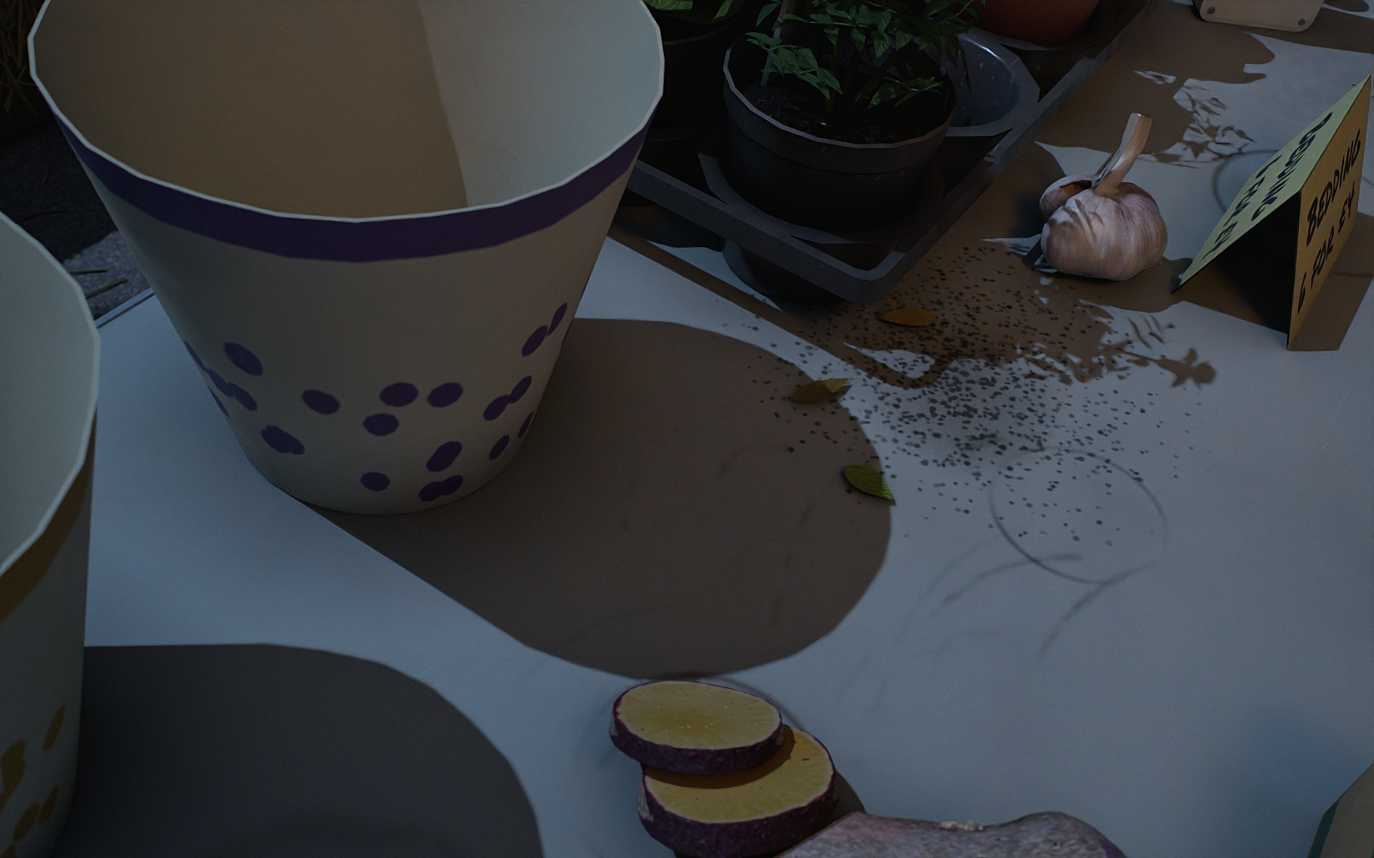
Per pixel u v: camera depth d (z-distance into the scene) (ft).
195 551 1.415
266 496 1.476
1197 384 1.803
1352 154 1.973
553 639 1.393
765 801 1.174
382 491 1.427
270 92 1.487
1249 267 2.003
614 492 1.542
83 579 0.984
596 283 1.794
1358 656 1.512
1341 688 1.478
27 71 5.317
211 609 1.368
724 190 1.719
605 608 1.428
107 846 1.187
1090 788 1.351
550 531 1.491
